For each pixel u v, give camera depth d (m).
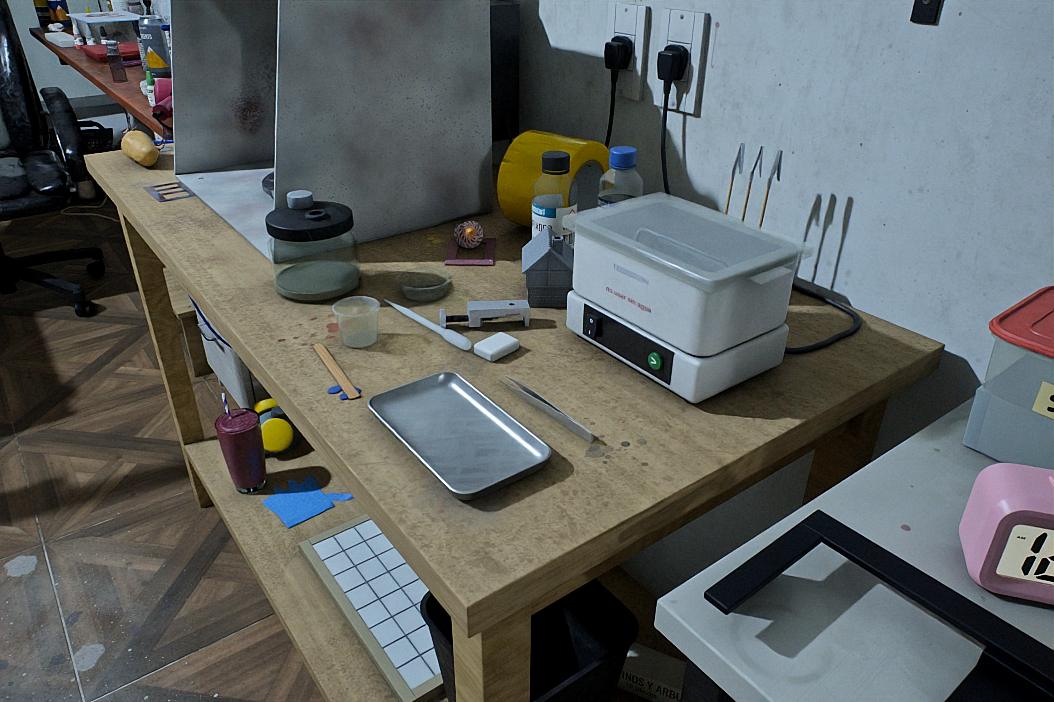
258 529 1.417
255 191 1.180
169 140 1.408
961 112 0.715
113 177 1.254
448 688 0.968
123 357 2.327
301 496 1.496
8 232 3.249
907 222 0.788
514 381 0.696
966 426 0.646
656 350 0.674
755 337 0.679
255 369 0.754
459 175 1.051
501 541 0.522
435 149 1.011
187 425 1.629
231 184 1.211
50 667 1.362
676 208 0.757
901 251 0.802
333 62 0.884
